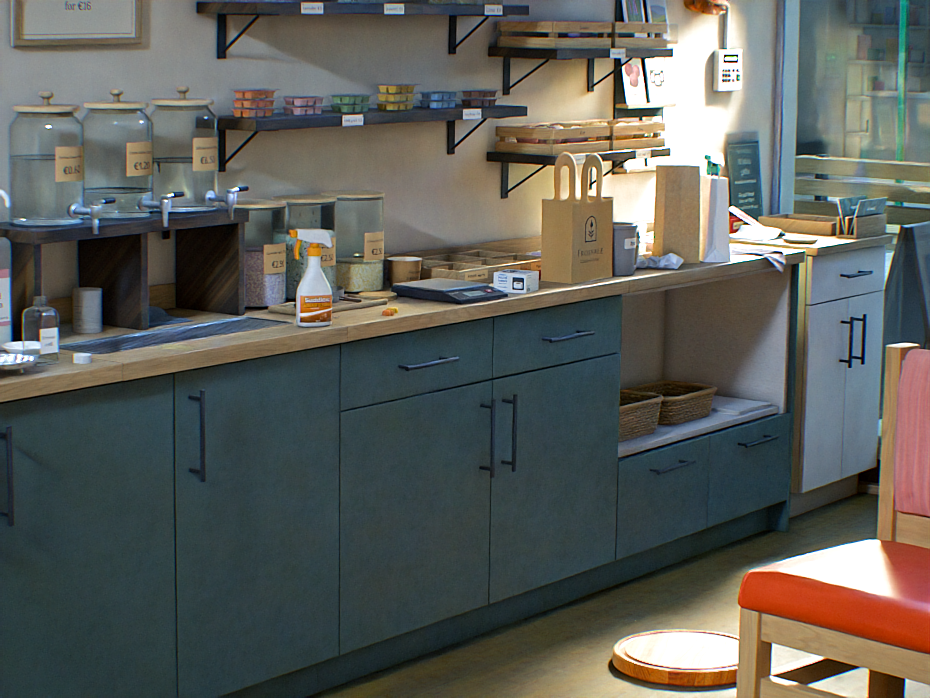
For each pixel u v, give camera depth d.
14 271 4.754
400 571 5.411
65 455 4.468
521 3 6.423
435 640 5.674
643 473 6.276
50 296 5.063
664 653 5.546
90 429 4.518
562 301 5.819
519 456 5.770
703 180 6.565
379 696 5.291
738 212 7.402
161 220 4.997
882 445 4.869
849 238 7.249
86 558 4.545
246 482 4.923
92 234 4.828
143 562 4.683
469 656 5.633
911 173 11.797
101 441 4.547
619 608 6.104
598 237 6.049
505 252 6.460
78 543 4.522
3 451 4.330
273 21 5.575
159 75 5.270
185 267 5.341
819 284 7.061
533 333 5.763
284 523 5.042
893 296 7.858
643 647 5.597
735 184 7.477
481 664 5.565
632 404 6.343
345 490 5.208
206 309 5.315
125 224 4.906
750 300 6.976
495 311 5.583
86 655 4.572
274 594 5.039
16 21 4.866
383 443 5.305
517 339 5.708
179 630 4.795
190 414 4.755
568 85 6.660
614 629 5.896
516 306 5.654
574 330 5.916
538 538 5.882
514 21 6.259
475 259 6.089
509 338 5.679
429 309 5.410
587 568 6.092
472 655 5.642
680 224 6.445
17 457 4.362
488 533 5.694
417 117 5.765
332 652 5.230
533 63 6.502
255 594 4.986
